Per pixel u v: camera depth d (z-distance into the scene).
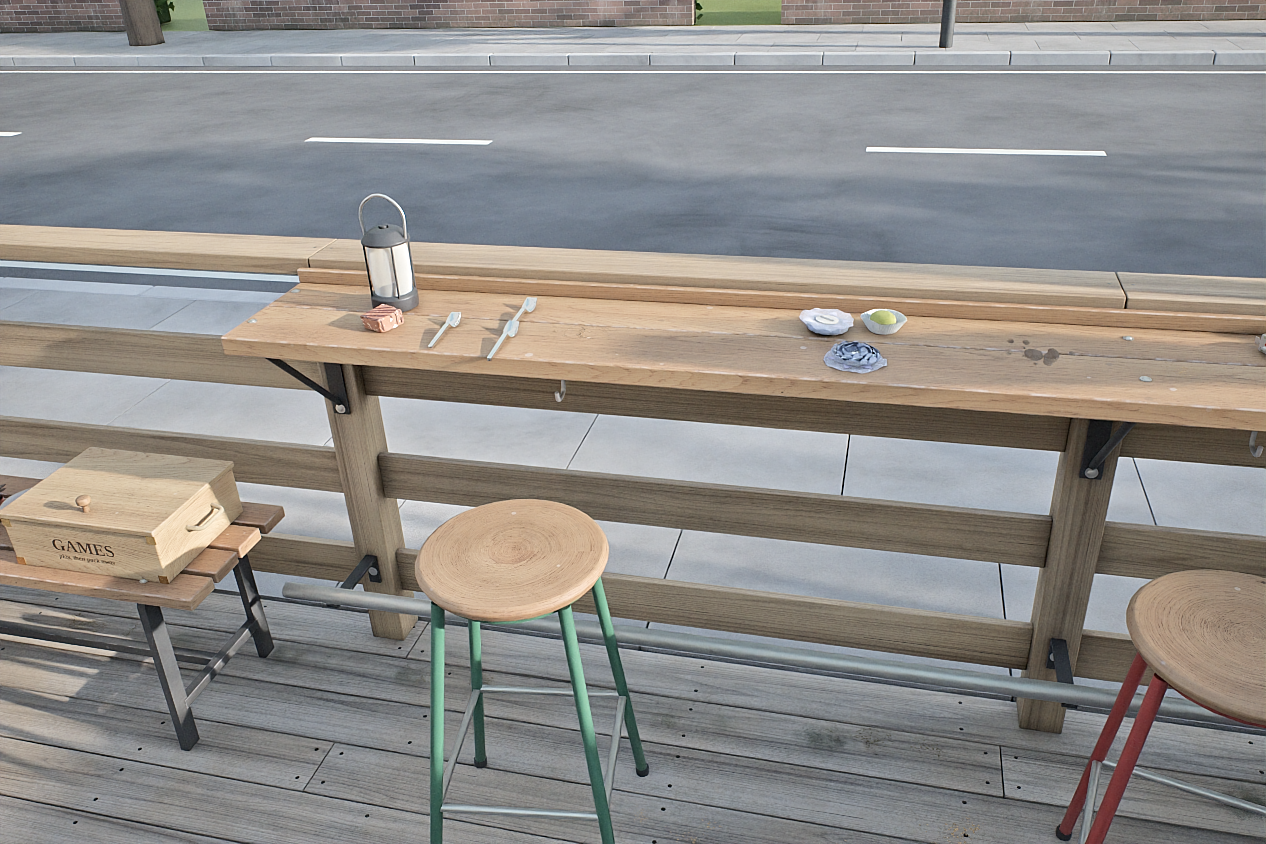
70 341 2.500
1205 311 1.764
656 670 2.520
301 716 2.432
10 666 2.634
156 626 2.205
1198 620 1.530
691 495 2.266
